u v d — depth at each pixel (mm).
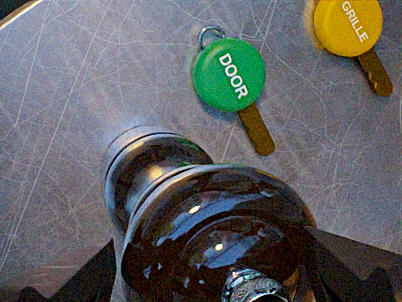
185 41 307
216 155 320
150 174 261
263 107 321
